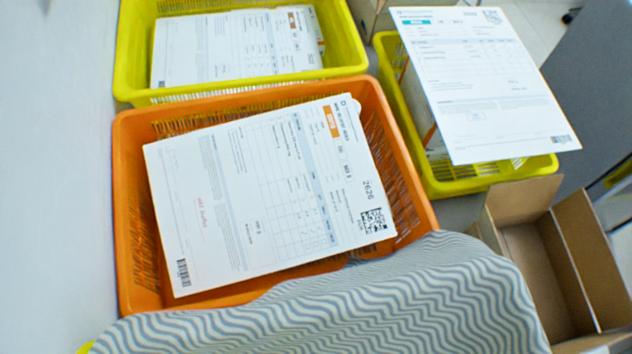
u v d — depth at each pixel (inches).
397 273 14.49
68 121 15.34
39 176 12.15
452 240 18.74
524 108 22.14
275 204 21.21
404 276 13.66
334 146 22.12
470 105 21.82
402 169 22.04
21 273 10.02
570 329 21.92
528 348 12.92
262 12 30.52
